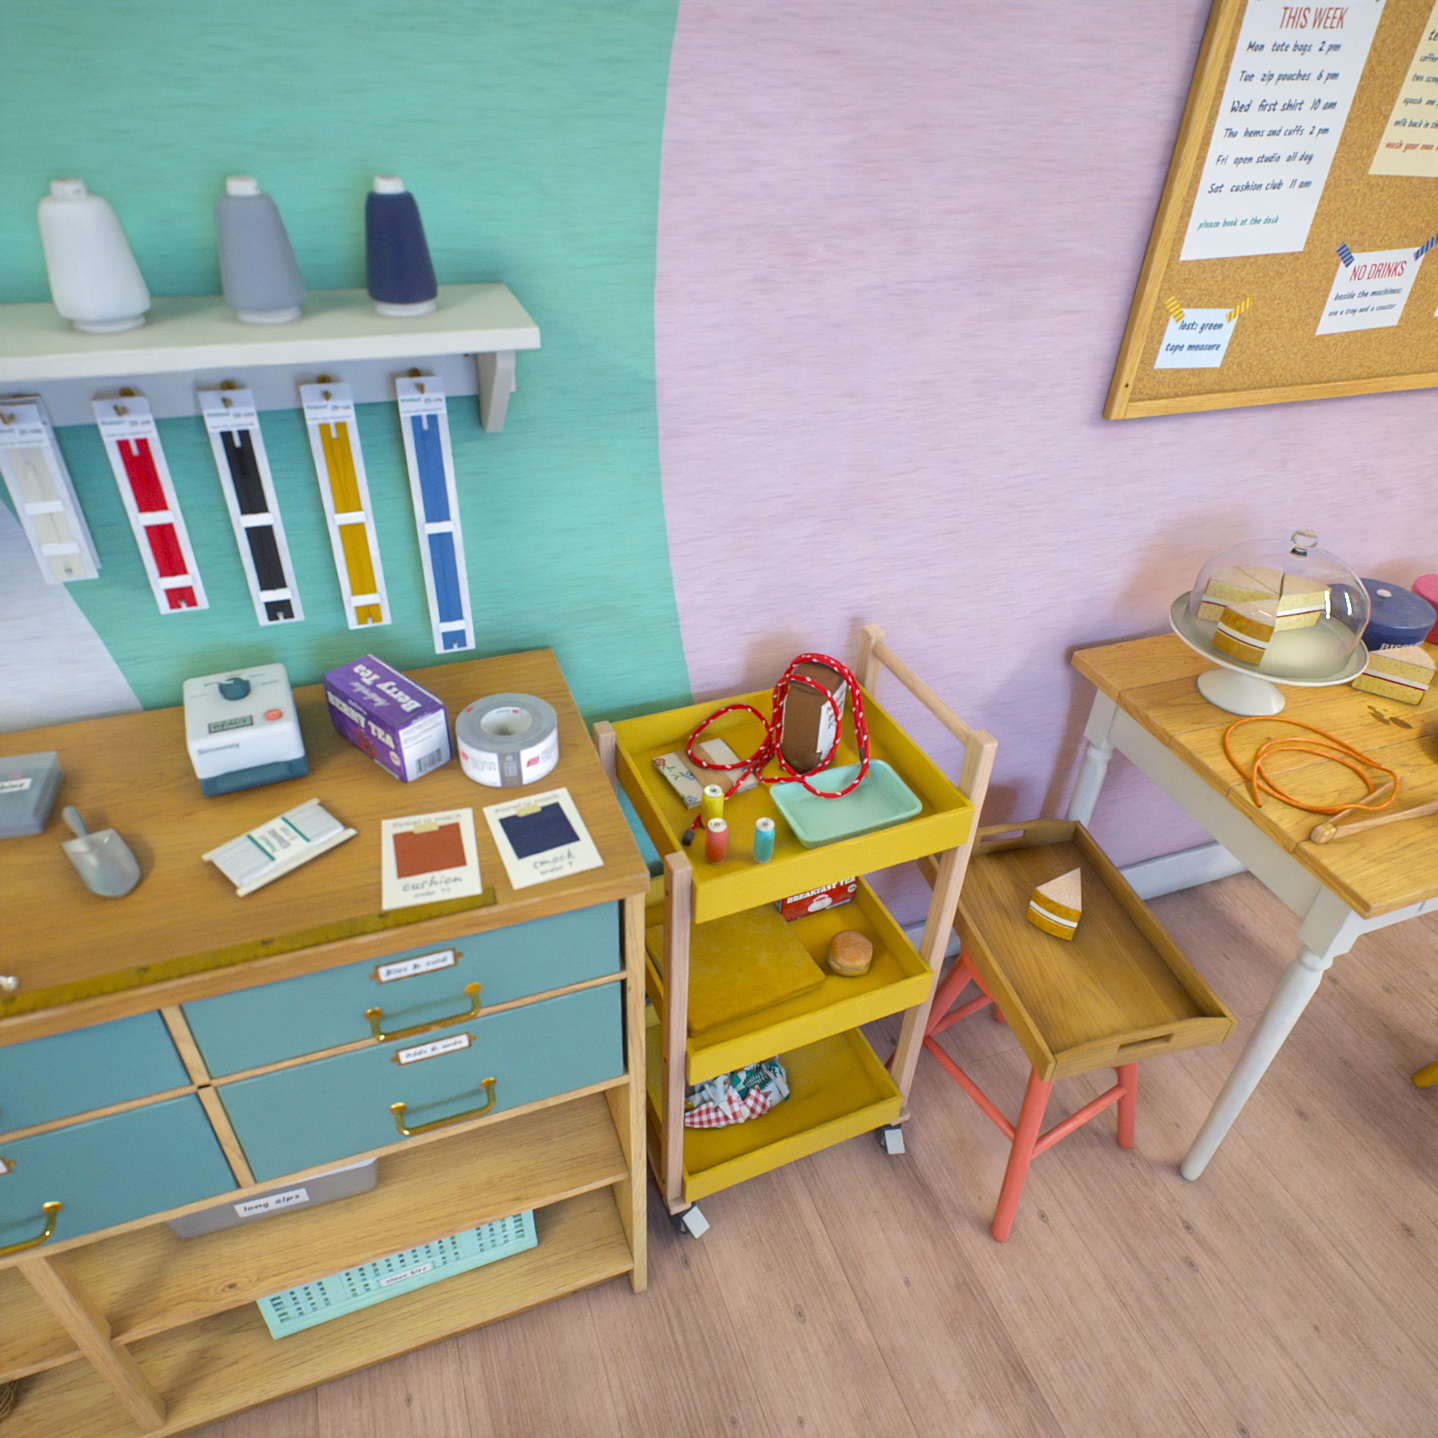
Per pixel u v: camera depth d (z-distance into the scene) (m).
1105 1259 1.610
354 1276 1.358
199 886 0.958
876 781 1.390
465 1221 1.289
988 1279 1.577
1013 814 1.918
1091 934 1.551
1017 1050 1.919
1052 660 1.709
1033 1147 1.553
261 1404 1.391
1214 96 1.217
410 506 1.164
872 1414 1.422
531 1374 1.443
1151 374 1.422
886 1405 1.431
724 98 1.038
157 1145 0.988
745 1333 1.499
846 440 1.321
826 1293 1.549
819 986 1.499
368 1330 1.388
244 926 0.921
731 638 1.439
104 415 0.943
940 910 1.420
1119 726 1.667
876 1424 1.412
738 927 1.557
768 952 1.521
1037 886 1.629
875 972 1.537
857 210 1.153
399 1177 1.331
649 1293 1.538
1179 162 1.243
